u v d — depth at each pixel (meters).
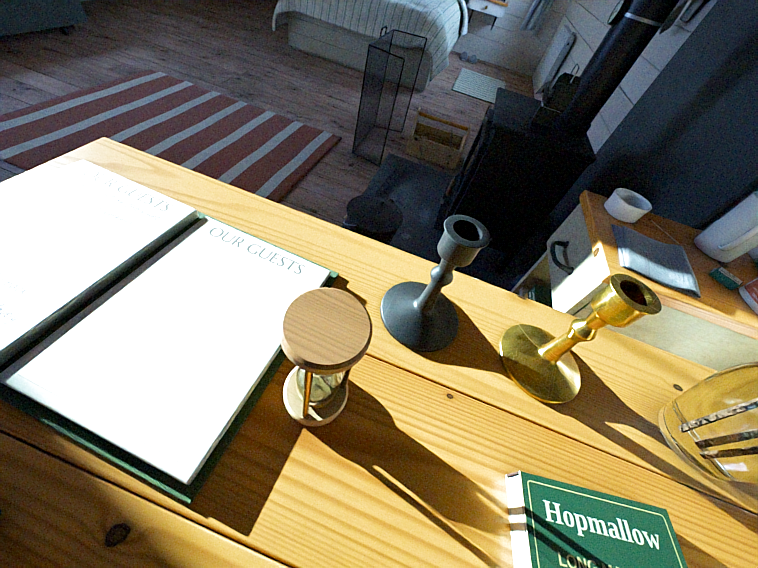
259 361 0.251
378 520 0.209
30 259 0.265
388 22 2.589
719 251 0.677
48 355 0.225
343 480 0.219
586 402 0.296
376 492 0.218
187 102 1.969
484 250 1.593
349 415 0.248
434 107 2.743
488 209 1.293
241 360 0.249
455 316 0.325
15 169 1.341
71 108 1.690
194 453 0.204
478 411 0.270
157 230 0.311
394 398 0.263
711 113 0.968
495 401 0.279
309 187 1.659
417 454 0.239
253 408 0.237
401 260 0.371
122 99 1.846
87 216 0.306
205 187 0.386
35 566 0.167
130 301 0.263
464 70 3.652
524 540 0.204
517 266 1.563
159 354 0.240
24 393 0.208
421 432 0.250
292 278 0.310
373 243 0.380
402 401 0.263
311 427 0.237
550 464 0.253
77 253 0.277
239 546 0.188
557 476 0.248
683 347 0.653
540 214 1.236
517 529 0.213
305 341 0.160
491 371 0.298
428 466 0.235
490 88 3.407
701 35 1.147
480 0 3.548
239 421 0.227
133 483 0.197
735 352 0.621
